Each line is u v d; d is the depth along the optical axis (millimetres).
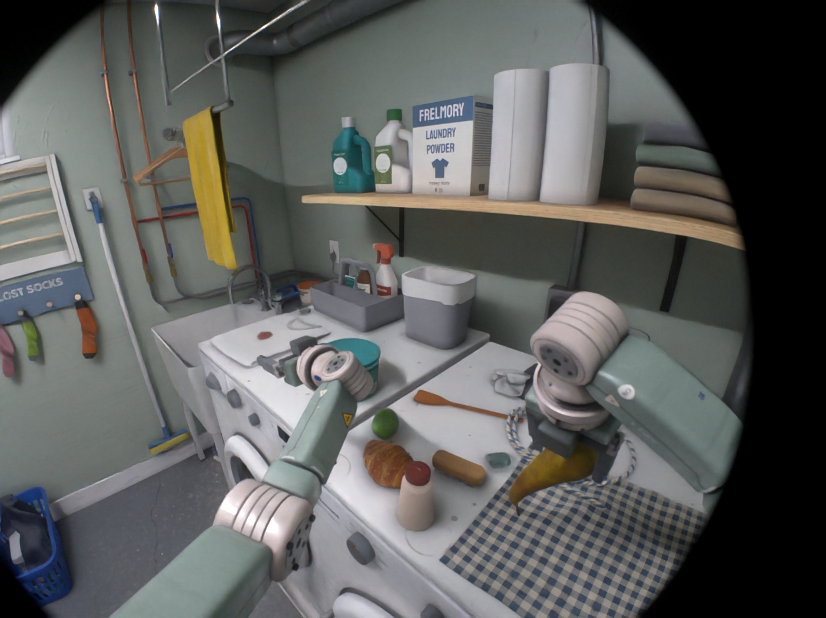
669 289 823
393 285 1260
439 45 1075
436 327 1057
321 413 386
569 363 235
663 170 580
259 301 1940
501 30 917
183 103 1534
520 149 738
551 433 304
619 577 431
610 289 947
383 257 1249
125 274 1601
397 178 1118
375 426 721
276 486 330
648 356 214
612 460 318
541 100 693
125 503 1770
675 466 208
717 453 176
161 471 1984
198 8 1420
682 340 836
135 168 1495
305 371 486
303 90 1632
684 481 559
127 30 1275
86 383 1612
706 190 519
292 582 1382
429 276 1177
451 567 485
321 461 362
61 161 1298
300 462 347
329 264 1919
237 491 300
